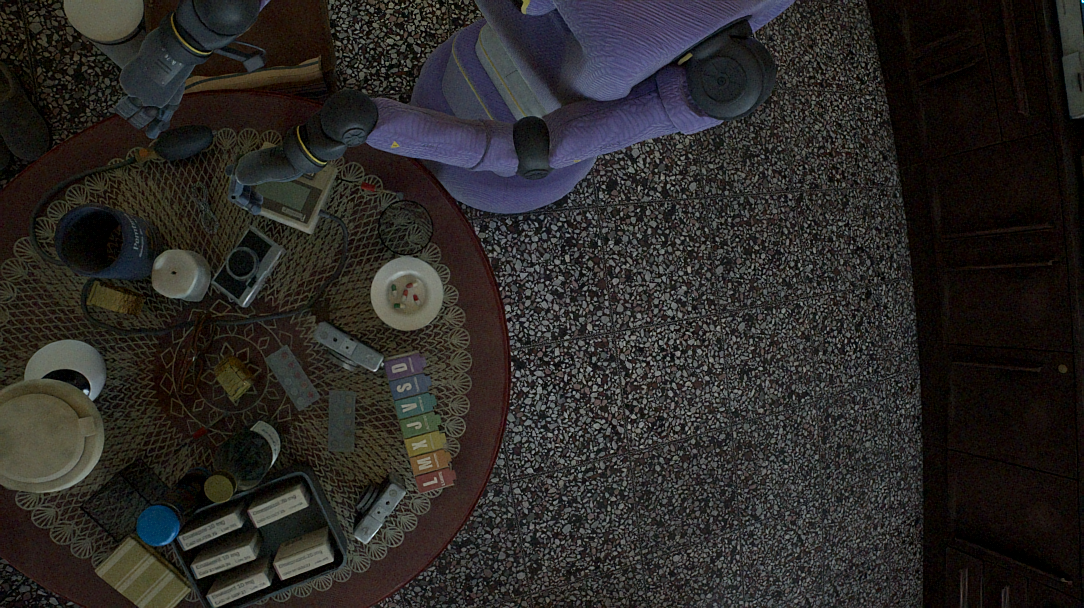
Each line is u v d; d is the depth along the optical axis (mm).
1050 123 1589
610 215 1819
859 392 2169
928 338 2229
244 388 748
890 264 2227
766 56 668
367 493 830
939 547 2241
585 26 628
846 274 2142
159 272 717
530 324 1736
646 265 1859
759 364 2004
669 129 745
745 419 1986
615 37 617
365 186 866
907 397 2267
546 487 1751
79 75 1311
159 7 1000
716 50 647
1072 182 1574
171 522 606
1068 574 1692
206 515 773
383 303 874
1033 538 1798
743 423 1983
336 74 1545
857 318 2162
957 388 2075
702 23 618
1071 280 1591
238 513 751
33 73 1276
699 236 1923
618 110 744
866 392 2182
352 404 868
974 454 2032
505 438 1711
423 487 875
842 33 2160
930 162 2057
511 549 1714
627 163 1838
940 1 1864
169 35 537
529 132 812
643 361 1856
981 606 2009
